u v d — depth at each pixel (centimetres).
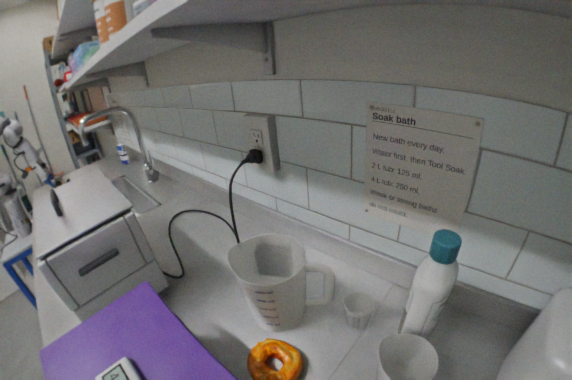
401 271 46.5
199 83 64.0
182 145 83.5
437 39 28.2
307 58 41.6
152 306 31.5
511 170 28.3
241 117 57.8
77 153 193.9
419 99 32.7
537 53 21.1
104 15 53.3
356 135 41.6
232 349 38.9
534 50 21.2
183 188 92.7
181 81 69.3
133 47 40.1
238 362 36.7
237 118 58.8
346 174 46.4
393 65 33.5
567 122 21.3
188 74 65.6
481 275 36.7
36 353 101.5
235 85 54.4
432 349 35.6
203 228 70.0
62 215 38.9
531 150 25.6
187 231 69.1
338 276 52.3
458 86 29.3
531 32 20.4
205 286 51.6
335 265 55.2
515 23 21.2
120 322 28.7
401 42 31.3
